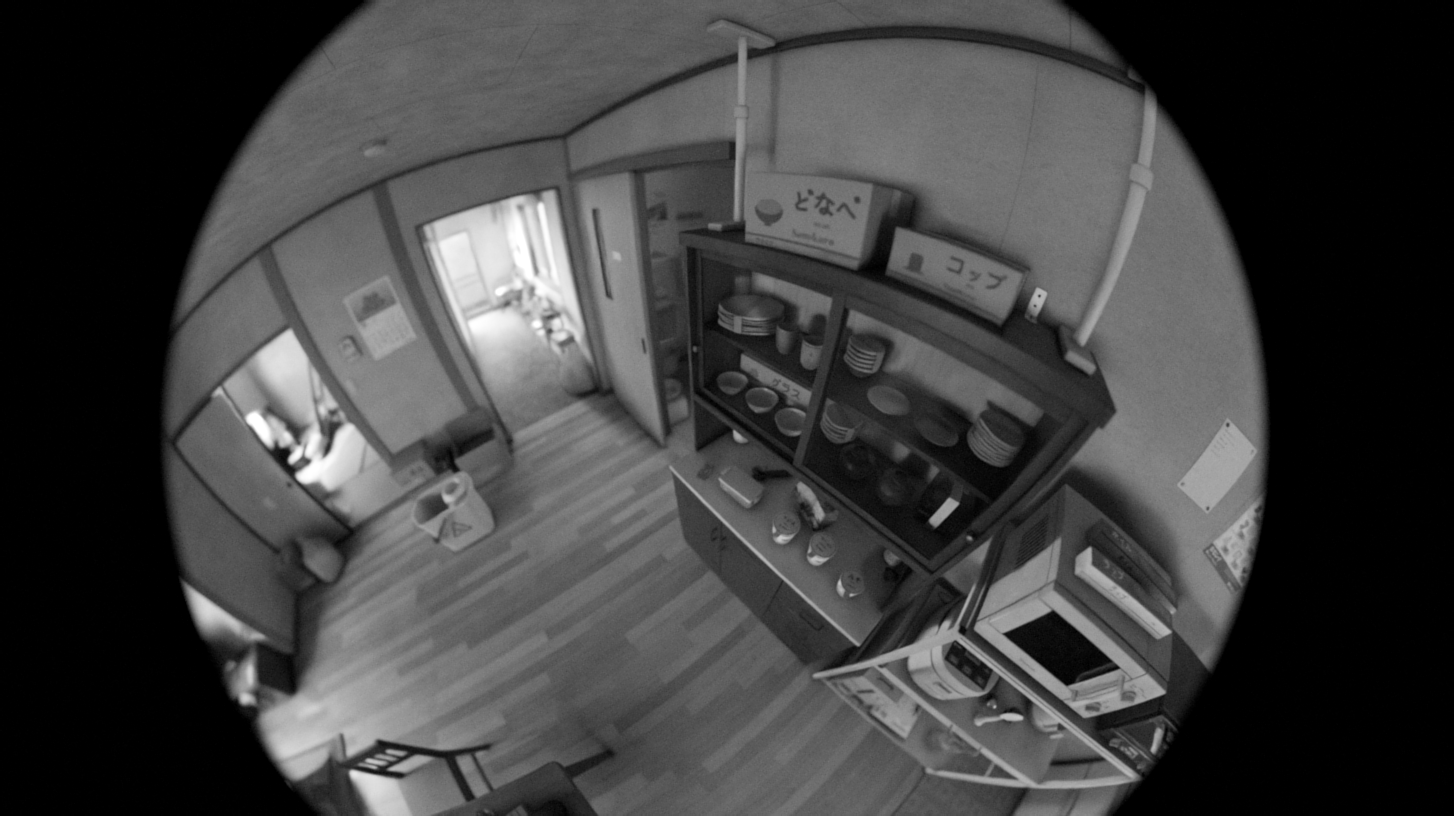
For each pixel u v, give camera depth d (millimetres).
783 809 867
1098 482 447
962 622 517
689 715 1253
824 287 613
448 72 338
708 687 1365
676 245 2726
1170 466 268
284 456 1973
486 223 4337
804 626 1125
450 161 1185
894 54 356
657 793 937
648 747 1117
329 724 618
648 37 456
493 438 2330
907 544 719
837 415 971
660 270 2780
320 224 788
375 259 1189
